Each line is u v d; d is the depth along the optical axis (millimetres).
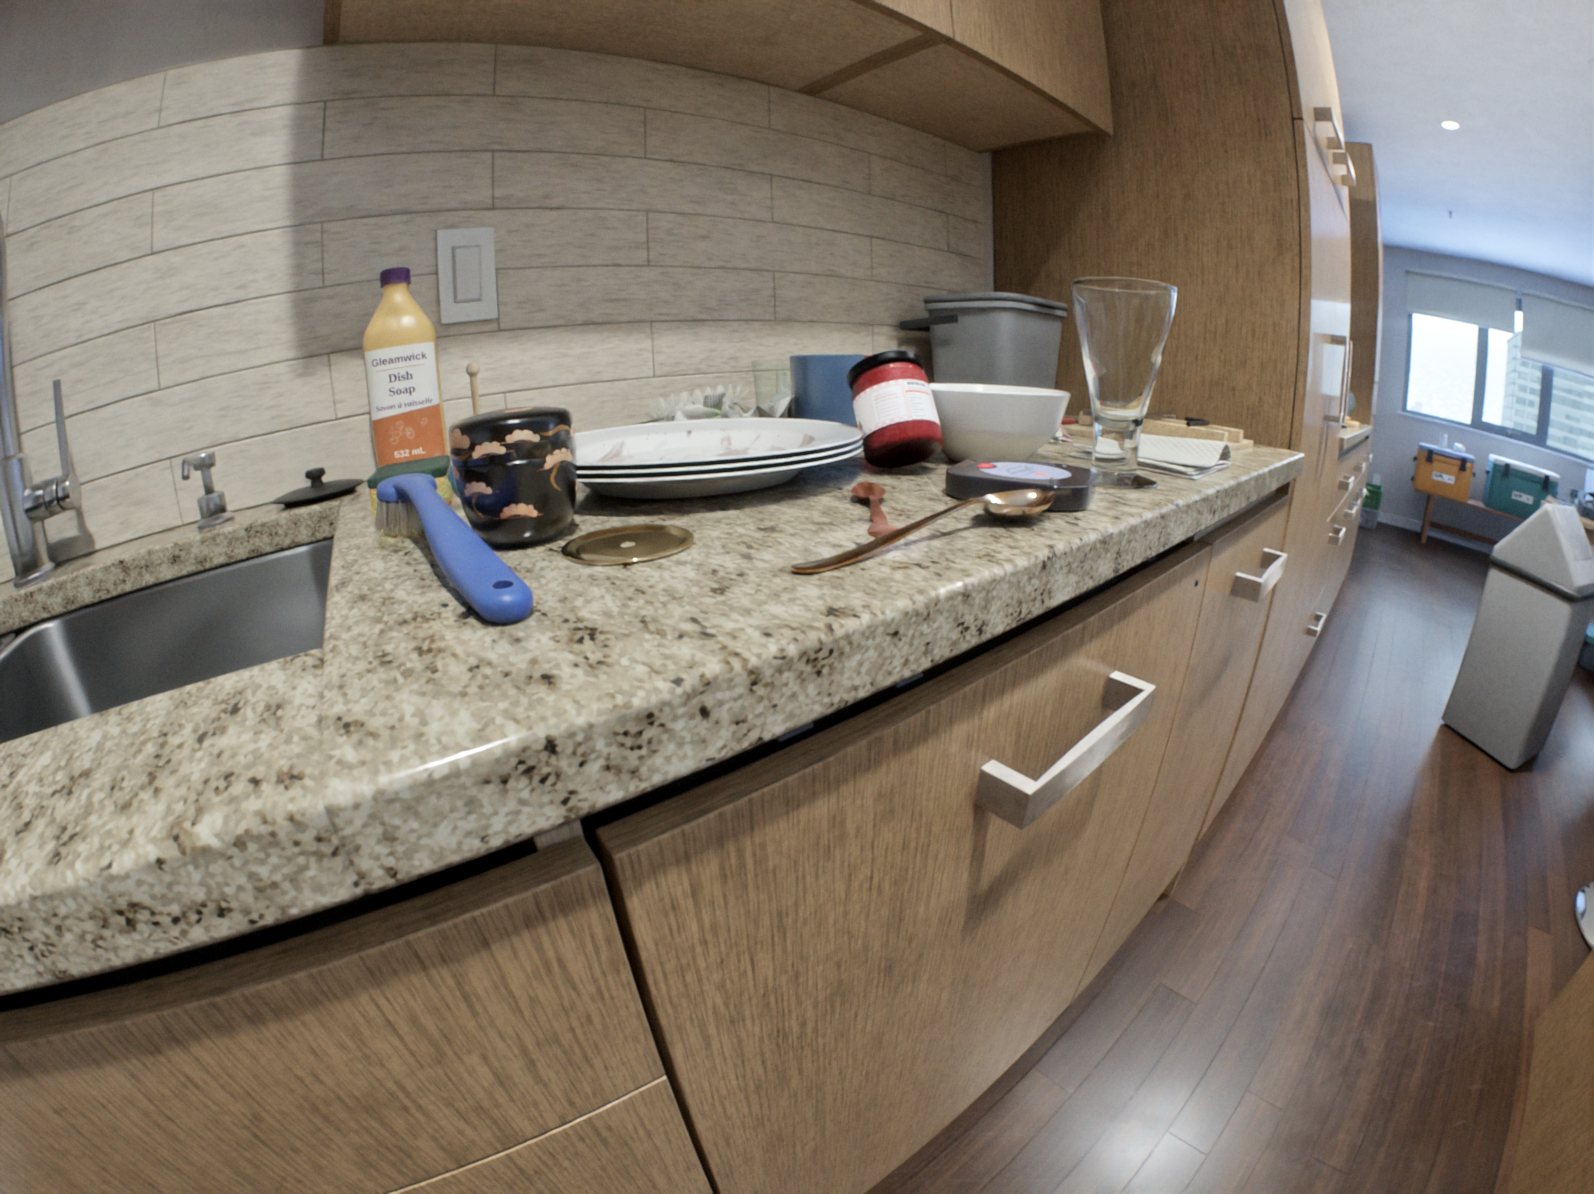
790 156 833
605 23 547
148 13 255
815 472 510
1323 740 1521
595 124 654
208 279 446
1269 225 731
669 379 834
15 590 319
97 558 400
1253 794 1358
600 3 499
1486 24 607
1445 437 3280
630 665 197
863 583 262
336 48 430
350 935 160
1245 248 778
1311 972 835
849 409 647
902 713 293
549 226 670
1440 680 1725
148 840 101
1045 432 503
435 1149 185
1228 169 747
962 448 526
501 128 589
